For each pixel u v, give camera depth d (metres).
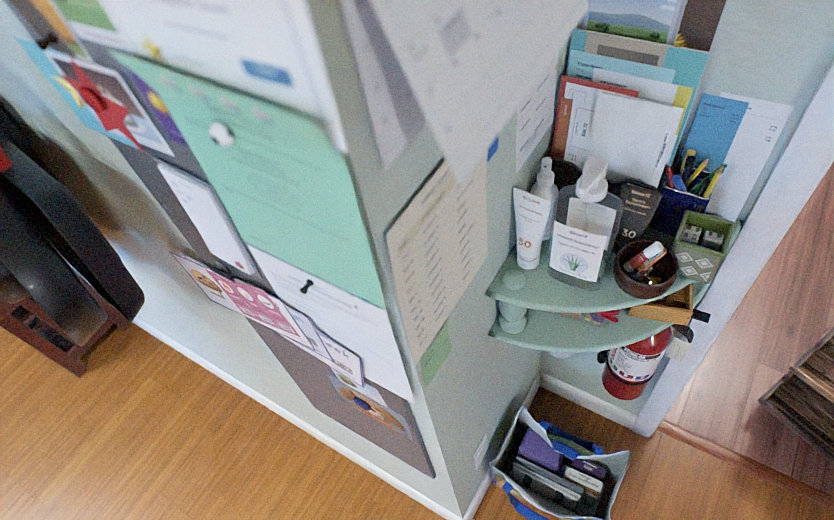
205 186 0.597
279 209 0.545
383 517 1.658
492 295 0.892
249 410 1.937
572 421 1.749
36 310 1.882
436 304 0.715
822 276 1.925
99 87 0.553
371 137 0.443
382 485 1.715
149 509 1.776
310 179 0.462
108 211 1.018
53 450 1.953
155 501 1.789
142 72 0.450
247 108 0.401
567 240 0.790
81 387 2.097
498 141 0.696
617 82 0.785
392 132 0.455
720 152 0.827
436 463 1.143
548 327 0.996
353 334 0.728
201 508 1.753
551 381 1.764
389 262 0.553
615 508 1.580
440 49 0.387
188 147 0.552
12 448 1.982
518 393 1.583
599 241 0.758
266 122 0.413
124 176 0.791
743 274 0.975
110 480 1.855
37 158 0.879
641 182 0.818
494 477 1.578
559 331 0.987
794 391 1.690
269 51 0.349
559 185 0.910
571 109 0.825
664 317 0.957
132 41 0.437
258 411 1.929
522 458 1.518
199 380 2.040
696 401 1.729
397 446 1.169
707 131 0.814
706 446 1.640
